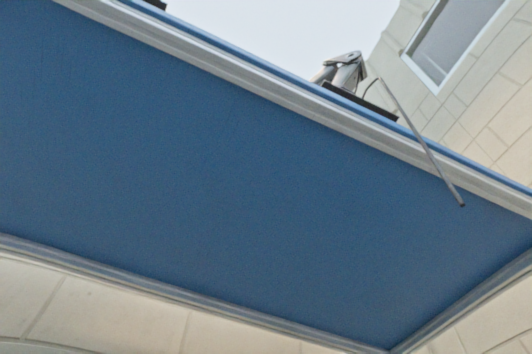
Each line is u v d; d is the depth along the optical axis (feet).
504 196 2.417
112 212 2.806
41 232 2.980
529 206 2.459
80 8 1.803
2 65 2.123
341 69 3.285
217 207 2.731
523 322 3.764
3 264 3.304
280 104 2.075
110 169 2.552
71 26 1.968
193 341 3.482
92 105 2.254
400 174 2.479
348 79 3.027
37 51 2.060
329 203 2.663
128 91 2.188
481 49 5.932
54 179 2.629
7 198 2.762
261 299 3.417
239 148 2.402
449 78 6.512
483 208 2.634
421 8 8.556
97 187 2.658
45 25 1.972
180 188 2.632
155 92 2.185
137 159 2.491
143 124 2.322
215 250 3.026
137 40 2.001
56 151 2.477
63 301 3.259
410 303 3.364
